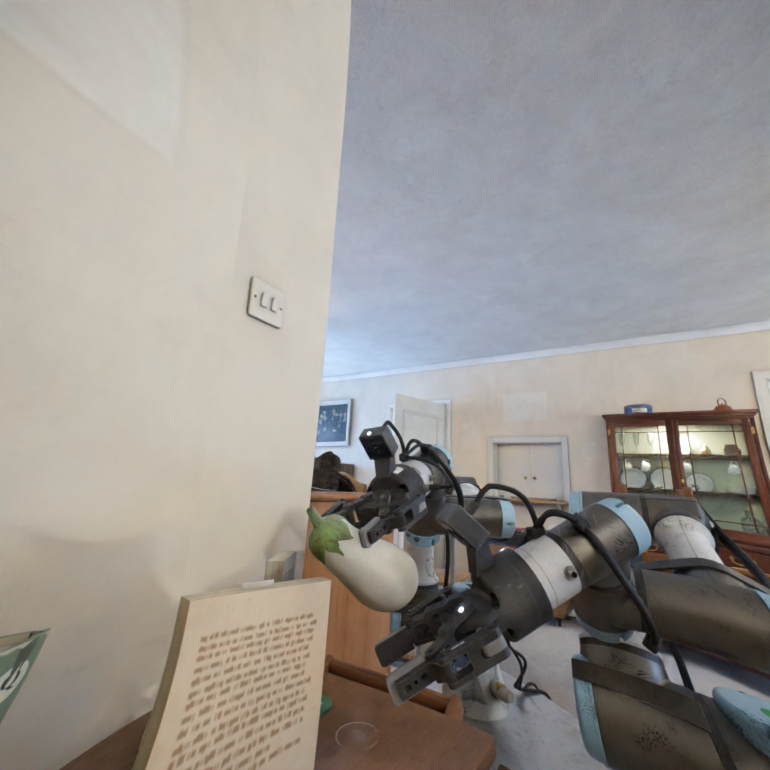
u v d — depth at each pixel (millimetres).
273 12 1028
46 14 668
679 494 2086
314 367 1022
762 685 3113
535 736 789
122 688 641
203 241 797
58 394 590
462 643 371
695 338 3829
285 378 938
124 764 521
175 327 734
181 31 821
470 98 1699
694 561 506
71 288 615
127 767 516
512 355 4615
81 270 627
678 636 461
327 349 4753
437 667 368
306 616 382
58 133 638
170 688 306
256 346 878
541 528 467
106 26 721
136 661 653
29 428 566
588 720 535
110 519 629
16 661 242
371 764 488
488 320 3762
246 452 835
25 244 586
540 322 3763
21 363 566
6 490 549
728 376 3658
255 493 845
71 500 594
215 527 766
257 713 344
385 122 1818
